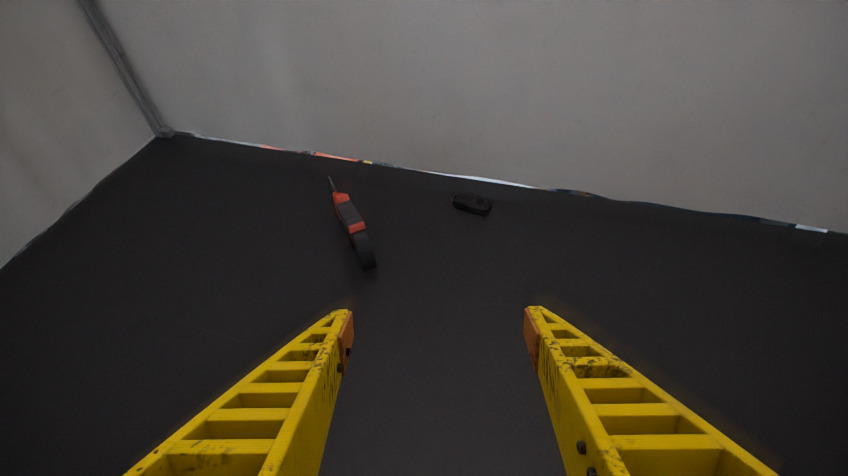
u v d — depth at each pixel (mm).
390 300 663
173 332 651
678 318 612
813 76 558
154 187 878
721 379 552
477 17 627
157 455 86
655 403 97
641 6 563
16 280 739
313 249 741
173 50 841
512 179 812
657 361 573
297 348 125
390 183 838
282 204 820
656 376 560
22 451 551
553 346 122
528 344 143
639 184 738
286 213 803
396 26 672
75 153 846
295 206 814
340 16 690
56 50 785
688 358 573
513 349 597
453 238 736
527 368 578
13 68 728
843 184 642
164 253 757
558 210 763
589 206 764
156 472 85
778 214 707
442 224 759
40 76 768
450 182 829
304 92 820
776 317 603
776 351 571
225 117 921
